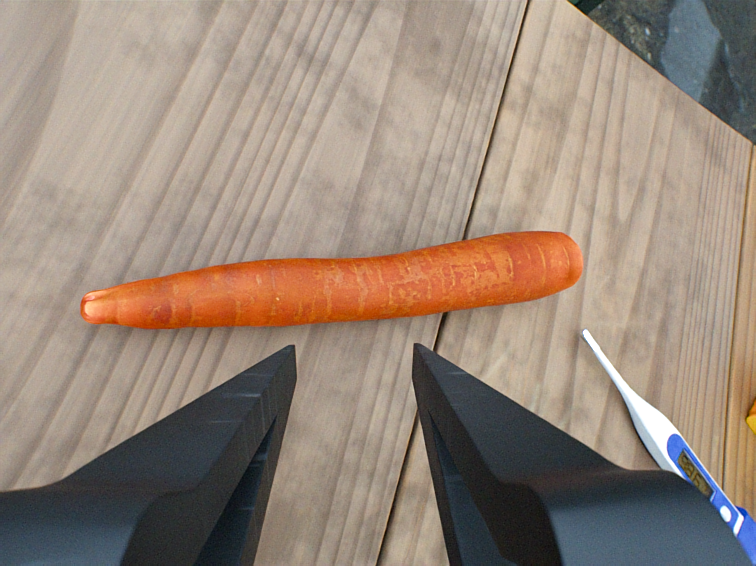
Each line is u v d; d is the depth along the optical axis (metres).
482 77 0.223
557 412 0.214
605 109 0.257
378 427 0.177
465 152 0.213
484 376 0.200
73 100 0.150
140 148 0.156
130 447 0.076
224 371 0.157
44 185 0.144
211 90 0.168
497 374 0.203
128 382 0.146
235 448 0.082
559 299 0.224
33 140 0.144
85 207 0.147
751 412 0.269
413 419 0.184
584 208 0.239
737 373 0.273
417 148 0.202
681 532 0.054
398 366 0.184
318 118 0.184
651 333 0.247
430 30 0.214
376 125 0.195
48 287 0.140
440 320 0.196
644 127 0.268
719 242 0.283
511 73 0.233
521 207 0.222
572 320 0.226
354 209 0.186
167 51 0.164
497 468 0.073
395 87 0.201
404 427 0.182
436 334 0.194
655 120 0.274
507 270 0.180
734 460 0.260
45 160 0.145
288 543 0.159
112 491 0.058
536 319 0.217
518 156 0.226
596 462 0.074
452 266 0.172
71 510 0.054
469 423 0.085
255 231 0.168
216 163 0.166
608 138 0.254
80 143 0.149
